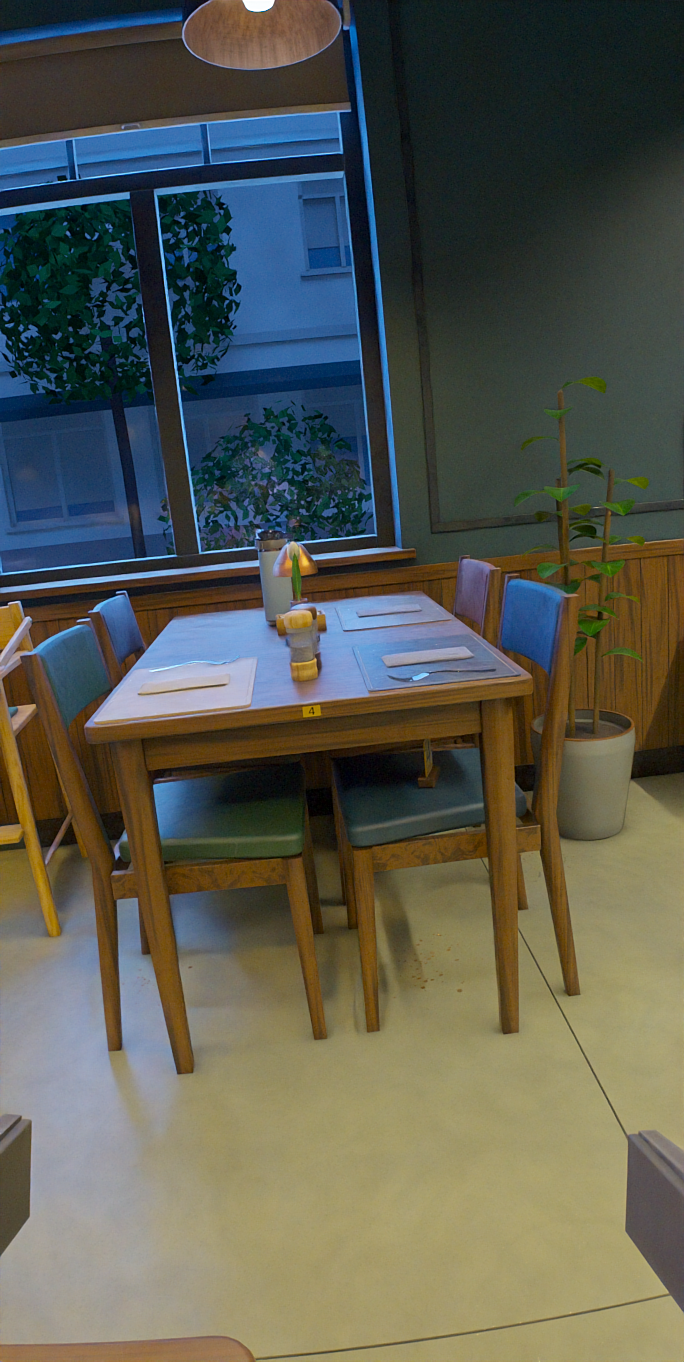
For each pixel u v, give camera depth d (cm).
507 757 141.9
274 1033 163.4
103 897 153.7
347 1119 138.2
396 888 217.1
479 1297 101.8
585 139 227.6
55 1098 148.6
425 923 198.8
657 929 185.0
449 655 152.3
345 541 264.9
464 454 246.4
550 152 228.0
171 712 134.1
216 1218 119.3
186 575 246.2
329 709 134.3
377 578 252.5
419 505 249.0
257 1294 105.5
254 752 140.4
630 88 224.7
